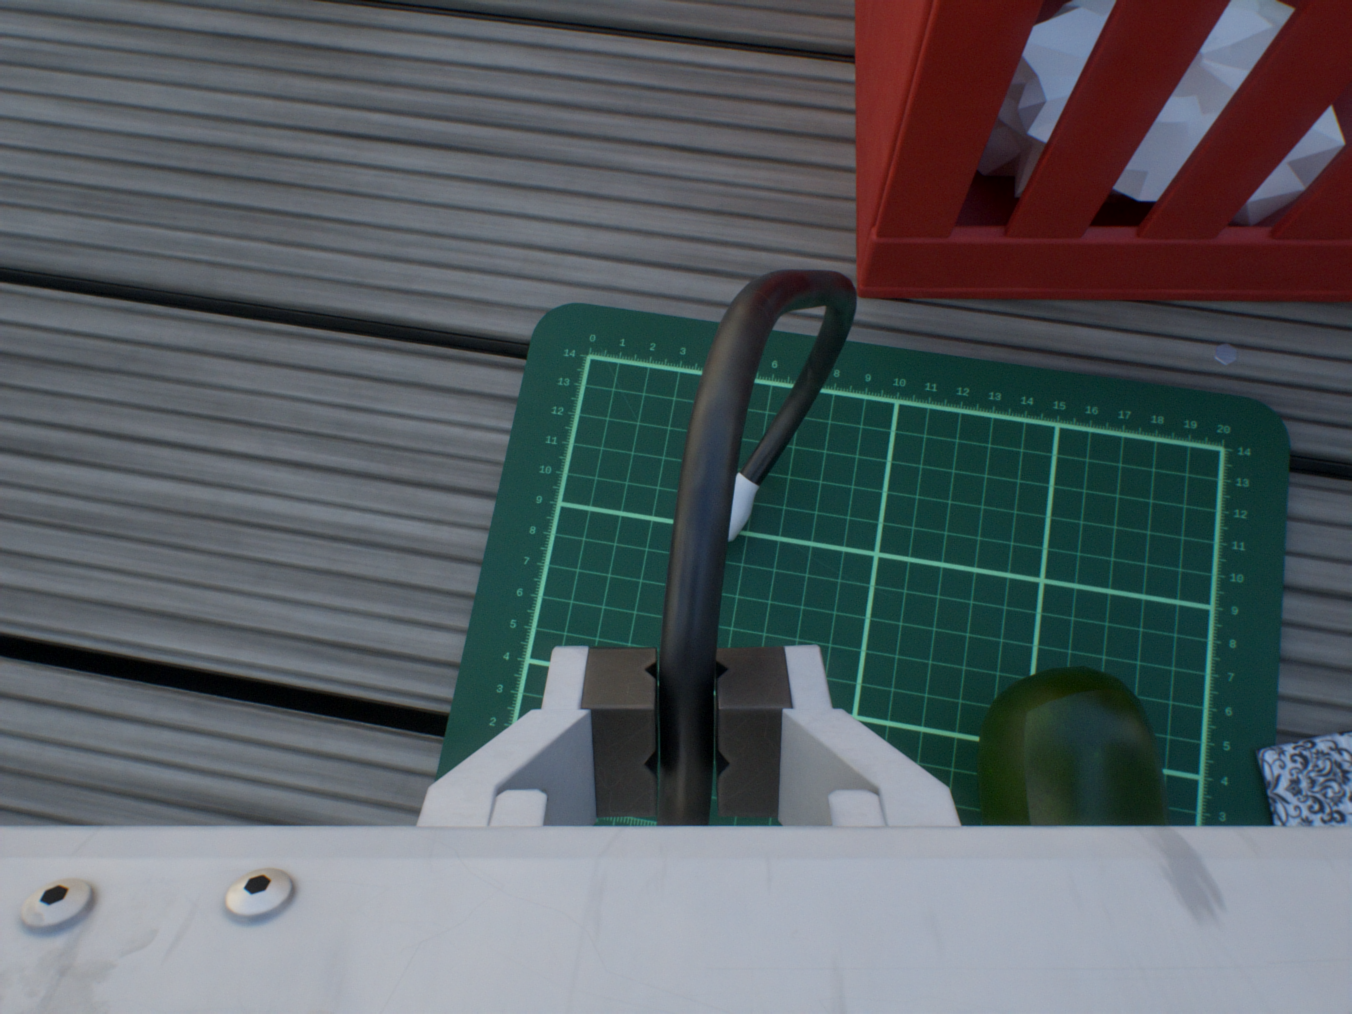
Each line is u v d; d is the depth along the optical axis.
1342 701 0.328
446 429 0.365
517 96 0.393
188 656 0.352
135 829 0.111
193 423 0.371
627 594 0.345
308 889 0.102
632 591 0.345
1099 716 0.273
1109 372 0.356
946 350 0.361
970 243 0.328
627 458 0.355
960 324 0.363
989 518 0.344
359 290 0.379
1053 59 0.326
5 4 0.415
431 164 0.389
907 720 0.331
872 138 0.330
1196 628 0.332
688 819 0.159
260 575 0.357
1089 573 0.338
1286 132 0.270
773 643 0.339
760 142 0.383
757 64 0.390
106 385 0.376
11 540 0.365
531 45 0.398
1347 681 0.330
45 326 0.383
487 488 0.359
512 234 0.380
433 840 0.109
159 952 0.096
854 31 0.391
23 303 0.385
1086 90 0.257
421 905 0.101
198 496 0.365
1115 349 0.358
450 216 0.383
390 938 0.097
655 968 0.094
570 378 0.363
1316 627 0.334
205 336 0.378
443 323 0.375
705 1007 0.091
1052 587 0.338
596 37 0.397
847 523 0.346
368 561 0.356
